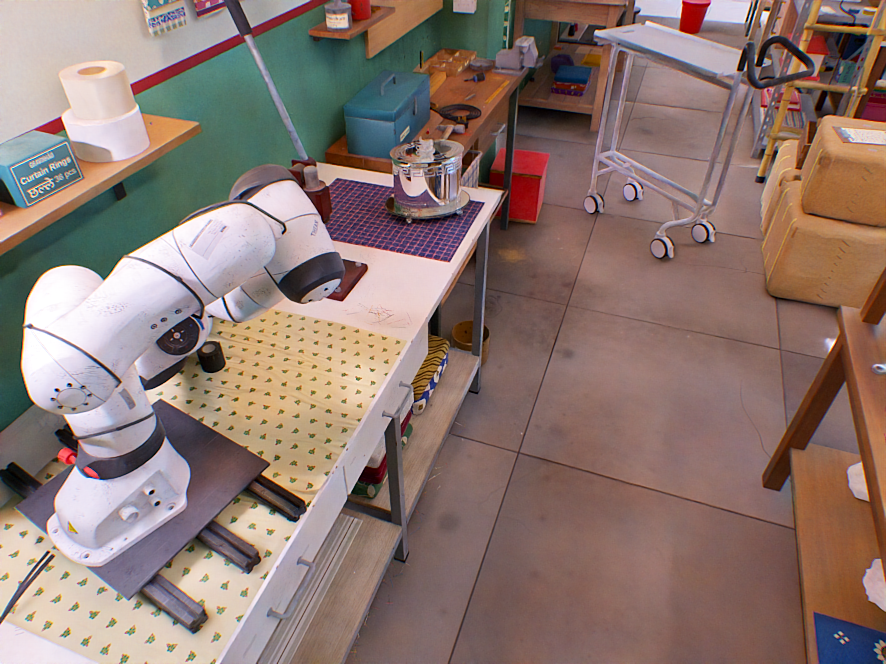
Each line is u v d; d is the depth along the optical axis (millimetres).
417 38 2697
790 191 2915
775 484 2082
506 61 2758
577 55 5180
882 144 2556
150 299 804
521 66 2799
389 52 2465
